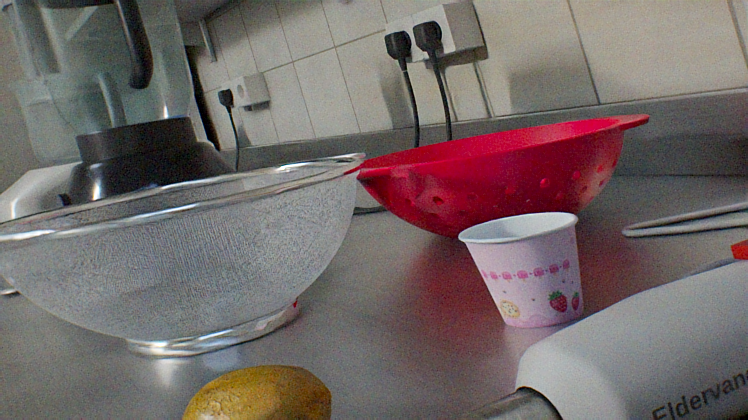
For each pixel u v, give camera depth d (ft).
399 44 3.639
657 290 0.893
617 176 2.889
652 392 0.754
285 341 1.496
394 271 1.944
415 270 1.912
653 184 2.563
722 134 2.459
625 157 2.831
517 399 0.767
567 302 1.309
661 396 0.756
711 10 2.448
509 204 1.996
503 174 1.945
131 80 2.220
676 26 2.573
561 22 3.015
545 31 3.102
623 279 1.507
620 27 2.774
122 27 2.146
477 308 1.487
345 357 1.333
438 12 3.406
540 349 0.812
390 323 1.490
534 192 1.986
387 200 2.159
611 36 2.820
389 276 1.897
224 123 6.770
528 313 1.307
